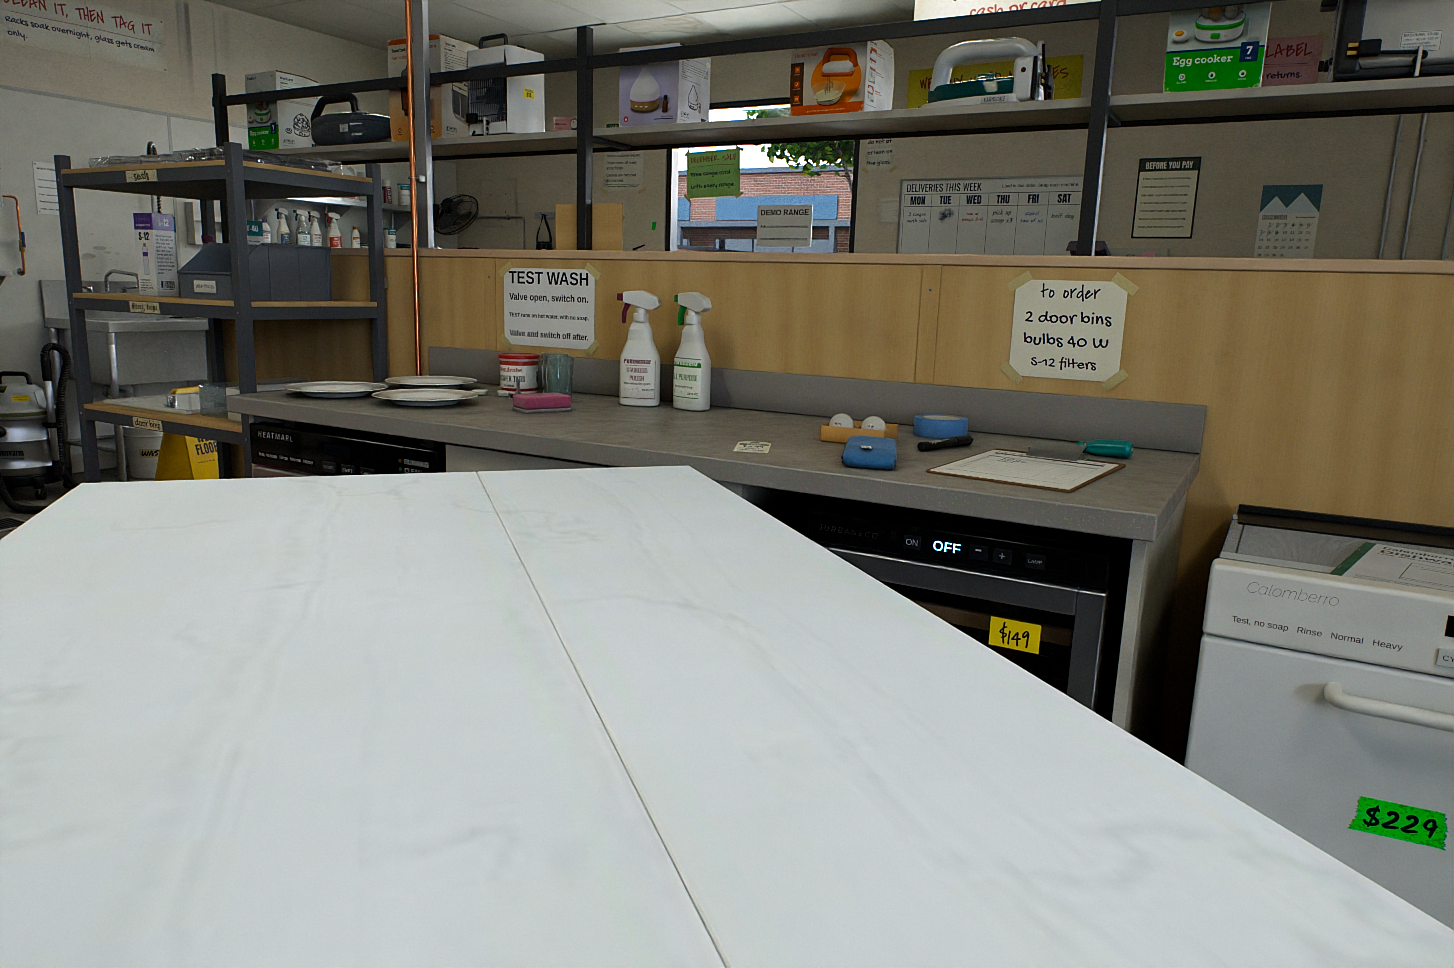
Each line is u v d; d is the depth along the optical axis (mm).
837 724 582
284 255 2672
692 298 2213
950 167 6158
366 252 2874
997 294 2000
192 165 2480
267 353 3176
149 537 941
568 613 763
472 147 2838
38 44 5418
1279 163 5289
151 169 2565
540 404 2133
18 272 5468
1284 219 5315
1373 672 1232
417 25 2661
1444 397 1658
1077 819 484
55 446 5174
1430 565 1409
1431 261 1635
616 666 660
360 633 706
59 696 587
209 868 422
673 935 388
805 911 406
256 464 2290
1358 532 1605
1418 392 1675
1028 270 1963
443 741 545
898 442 1870
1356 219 5157
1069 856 452
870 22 6239
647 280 2413
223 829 452
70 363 5152
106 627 702
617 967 369
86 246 5762
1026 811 490
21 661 637
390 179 7589
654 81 2450
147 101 5960
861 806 490
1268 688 1295
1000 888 426
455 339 2759
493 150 2889
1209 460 1853
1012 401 1996
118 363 5442
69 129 5604
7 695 586
